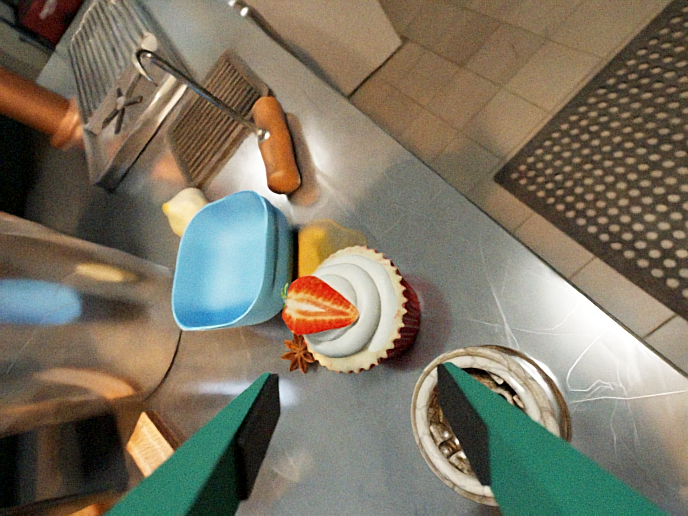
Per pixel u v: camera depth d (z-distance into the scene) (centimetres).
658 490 14.0
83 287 26.4
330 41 138.1
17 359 22.7
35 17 245.6
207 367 29.7
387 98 149.2
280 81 35.8
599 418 15.4
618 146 97.3
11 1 269.6
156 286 32.2
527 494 5.2
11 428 25.0
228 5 47.4
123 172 49.4
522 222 106.0
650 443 14.4
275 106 31.9
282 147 29.3
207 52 46.9
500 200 111.4
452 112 130.0
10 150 82.1
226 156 37.3
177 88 46.0
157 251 39.4
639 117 97.3
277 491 22.9
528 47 120.8
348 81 154.8
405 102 143.3
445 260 21.2
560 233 99.6
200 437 6.6
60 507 26.7
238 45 42.8
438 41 142.9
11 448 43.6
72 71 70.4
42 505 26.4
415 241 22.6
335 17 132.0
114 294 28.2
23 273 23.5
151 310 30.6
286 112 33.8
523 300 18.3
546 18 120.3
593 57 108.3
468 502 17.1
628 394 15.1
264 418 8.0
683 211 86.1
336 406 22.3
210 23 48.9
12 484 41.5
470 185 118.2
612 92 102.4
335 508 20.6
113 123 57.3
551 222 101.4
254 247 29.8
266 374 9.6
